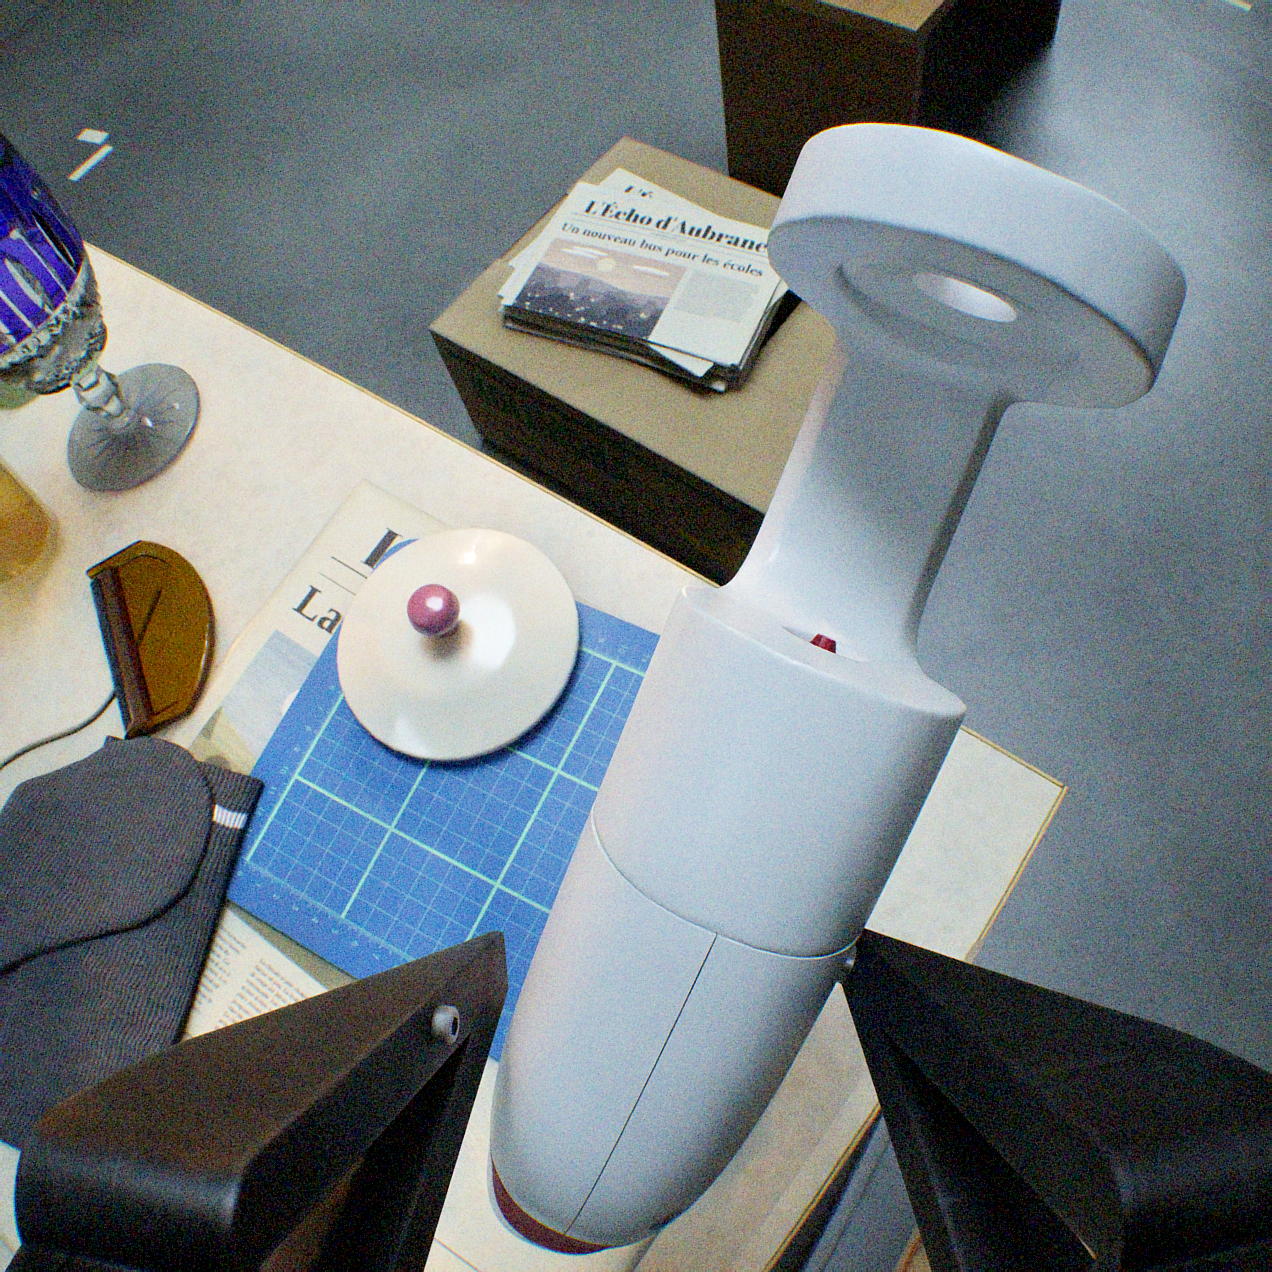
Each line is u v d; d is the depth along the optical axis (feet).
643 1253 1.051
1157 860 3.396
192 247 5.328
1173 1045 0.261
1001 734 3.663
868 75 3.853
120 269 1.810
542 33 5.689
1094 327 0.315
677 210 3.671
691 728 0.347
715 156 5.032
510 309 3.650
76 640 1.477
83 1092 0.238
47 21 7.014
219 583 1.479
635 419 3.473
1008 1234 0.306
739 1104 0.366
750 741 0.333
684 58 5.411
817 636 0.400
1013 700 3.706
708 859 0.340
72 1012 1.197
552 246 3.676
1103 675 3.693
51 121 6.233
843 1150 1.071
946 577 3.937
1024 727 3.660
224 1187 0.209
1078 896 3.392
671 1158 0.363
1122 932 3.318
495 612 1.308
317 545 1.479
